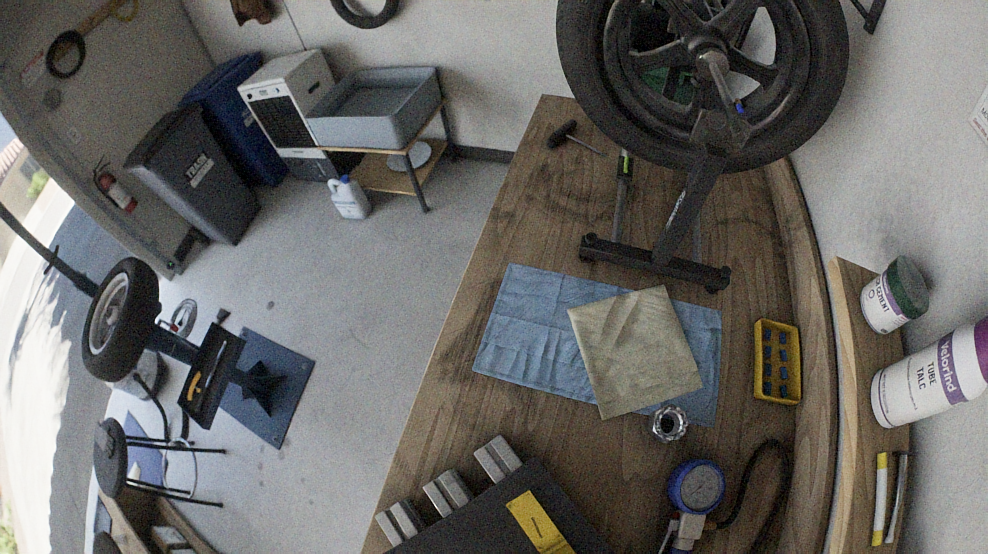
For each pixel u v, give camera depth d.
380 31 1.296
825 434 0.292
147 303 0.619
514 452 0.395
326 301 1.555
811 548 0.220
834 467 0.266
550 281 0.517
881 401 0.166
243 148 1.666
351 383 1.347
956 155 0.114
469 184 1.851
